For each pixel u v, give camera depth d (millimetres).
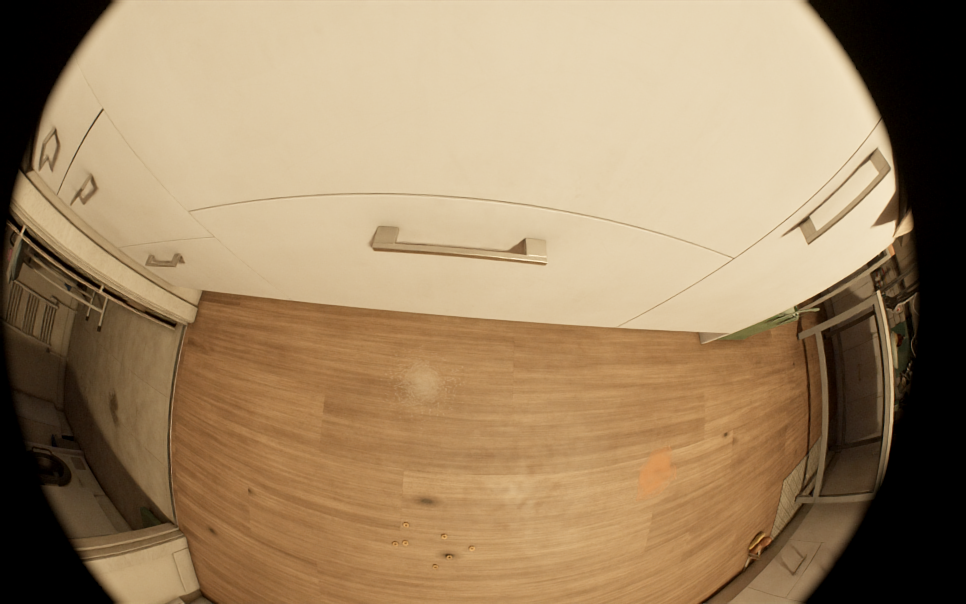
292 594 337
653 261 287
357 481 541
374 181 212
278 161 179
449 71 118
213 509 415
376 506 518
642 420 623
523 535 499
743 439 563
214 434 526
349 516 498
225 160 163
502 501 540
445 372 665
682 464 557
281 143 161
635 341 717
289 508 480
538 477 567
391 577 427
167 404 522
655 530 470
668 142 132
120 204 158
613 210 217
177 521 332
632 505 518
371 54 104
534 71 112
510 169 192
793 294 273
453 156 184
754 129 81
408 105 142
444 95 134
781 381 651
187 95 84
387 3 73
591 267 323
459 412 628
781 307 345
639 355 700
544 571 446
